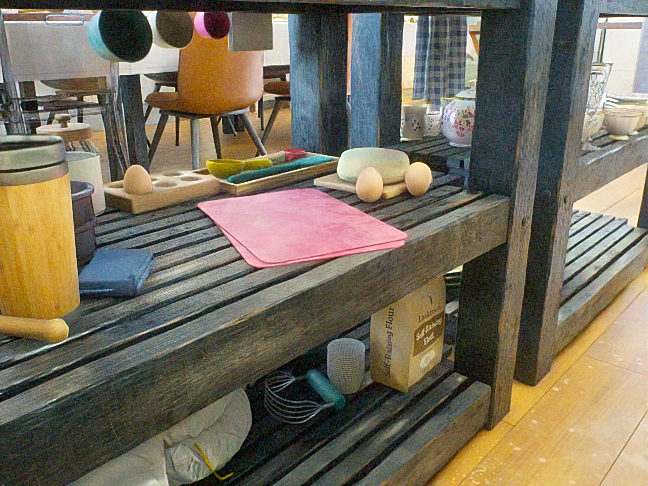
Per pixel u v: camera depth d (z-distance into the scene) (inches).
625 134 59.34
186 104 99.11
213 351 22.66
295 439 39.30
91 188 29.59
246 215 35.44
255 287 26.23
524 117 38.27
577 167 47.60
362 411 41.74
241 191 40.52
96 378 19.37
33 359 20.49
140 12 38.56
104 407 19.57
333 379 43.41
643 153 62.12
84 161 34.61
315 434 39.40
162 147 154.50
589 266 66.70
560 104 44.07
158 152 148.36
